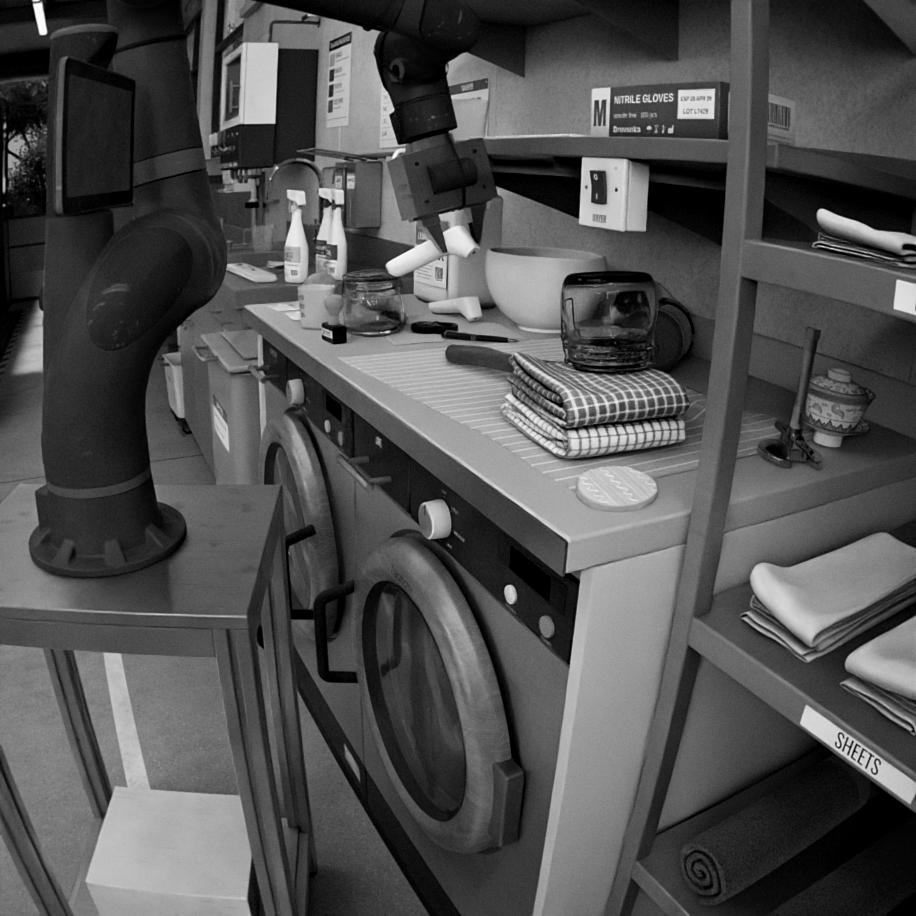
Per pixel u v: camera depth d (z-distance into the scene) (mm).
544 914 845
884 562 745
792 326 1148
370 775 1422
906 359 960
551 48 1583
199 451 3504
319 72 2980
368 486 1060
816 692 590
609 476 757
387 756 1167
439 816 1023
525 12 1476
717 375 643
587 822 809
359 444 1192
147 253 770
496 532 838
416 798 1093
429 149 1045
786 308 1153
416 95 1013
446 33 889
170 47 879
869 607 673
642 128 847
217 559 888
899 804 869
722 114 733
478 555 882
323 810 1527
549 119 1639
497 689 870
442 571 950
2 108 6532
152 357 826
